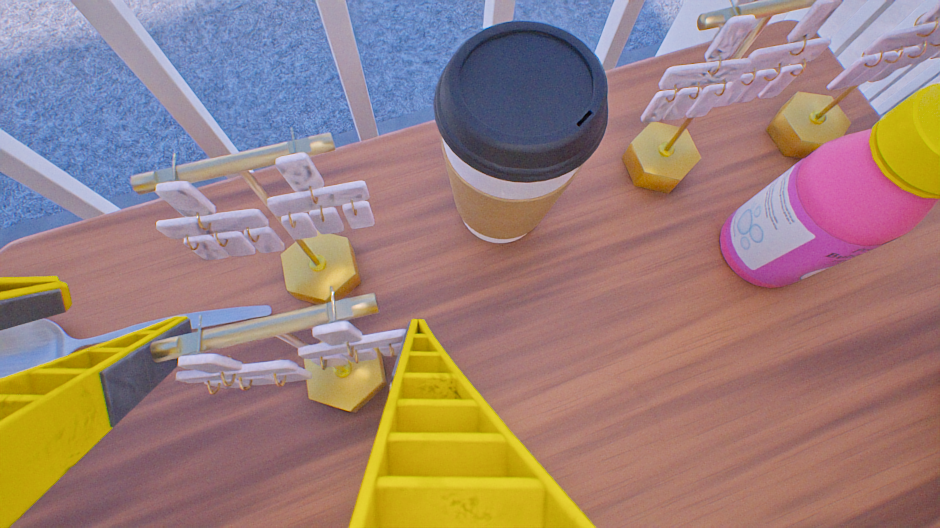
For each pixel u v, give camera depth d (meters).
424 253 0.264
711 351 0.250
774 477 0.231
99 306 0.250
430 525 0.081
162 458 0.227
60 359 0.123
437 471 0.093
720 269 0.265
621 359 0.248
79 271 0.255
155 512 0.220
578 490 0.227
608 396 0.242
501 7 0.322
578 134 0.164
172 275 0.256
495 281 0.260
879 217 0.186
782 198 0.217
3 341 0.236
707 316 0.256
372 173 0.279
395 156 0.283
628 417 0.239
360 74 0.333
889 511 0.228
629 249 0.268
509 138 0.163
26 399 0.104
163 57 0.281
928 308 0.261
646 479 0.230
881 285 0.265
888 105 0.832
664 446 0.235
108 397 0.120
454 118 0.169
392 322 0.251
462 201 0.222
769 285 0.257
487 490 0.079
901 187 0.173
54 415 0.105
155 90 0.287
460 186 0.205
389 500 0.079
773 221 0.224
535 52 0.179
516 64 0.177
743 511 0.226
